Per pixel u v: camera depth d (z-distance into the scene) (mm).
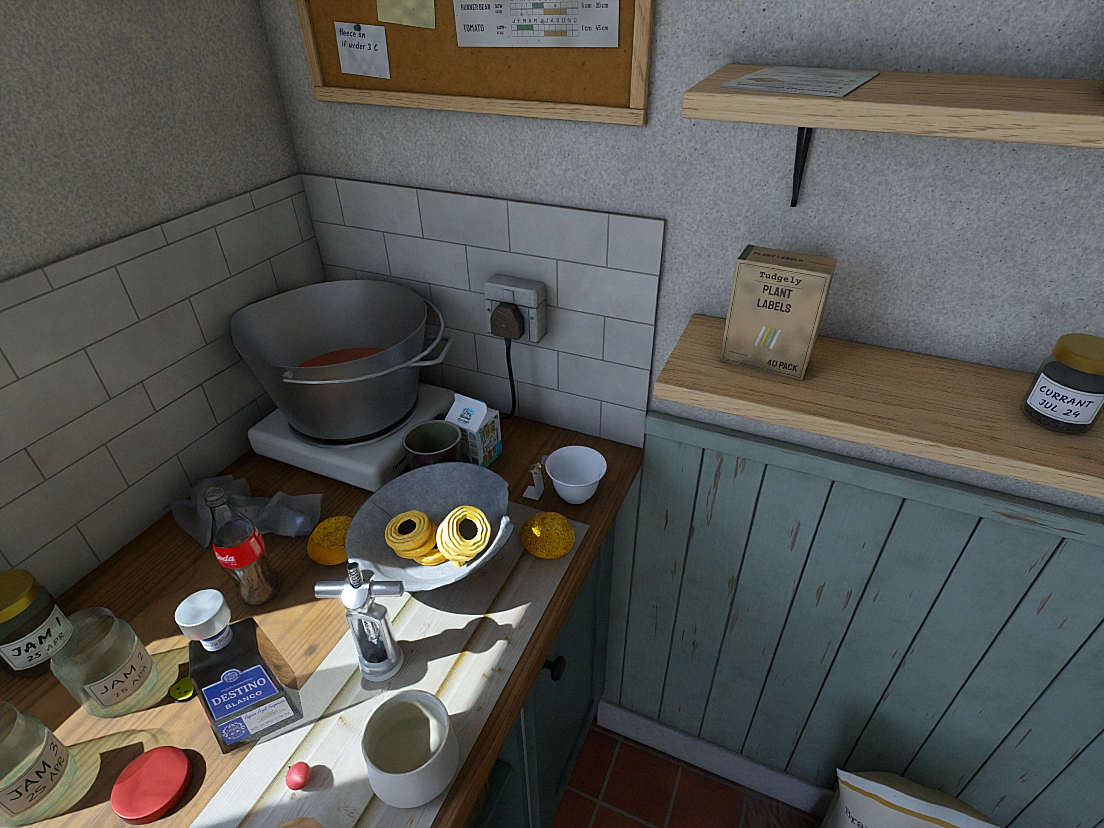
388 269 1022
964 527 859
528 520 844
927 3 585
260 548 734
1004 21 571
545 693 943
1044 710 977
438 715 616
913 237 697
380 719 602
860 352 762
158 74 759
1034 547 834
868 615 1015
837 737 1217
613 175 795
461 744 631
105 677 625
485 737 638
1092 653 887
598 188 812
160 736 642
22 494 719
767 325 695
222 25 820
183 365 872
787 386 703
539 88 764
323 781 603
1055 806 1081
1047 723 988
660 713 1424
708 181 752
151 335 819
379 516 828
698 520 1051
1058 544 826
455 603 769
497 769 979
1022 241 658
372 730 592
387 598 776
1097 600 839
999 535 844
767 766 1364
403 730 628
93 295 741
